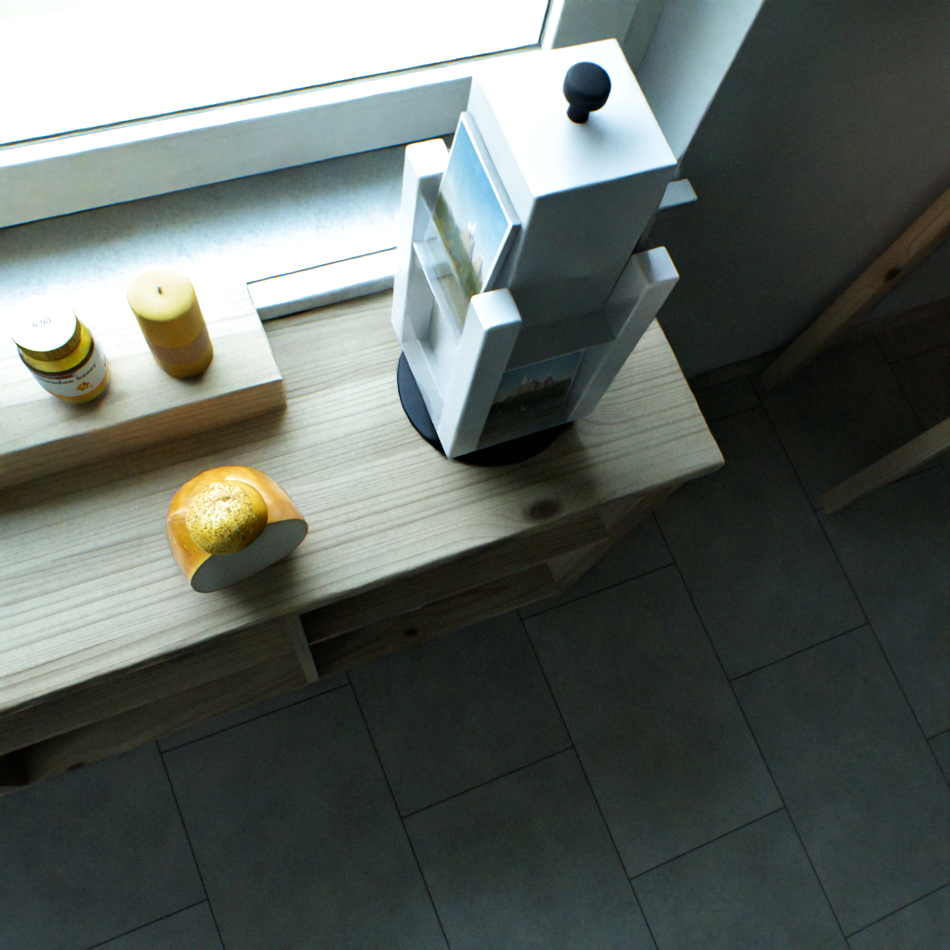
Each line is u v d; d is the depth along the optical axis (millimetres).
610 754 1667
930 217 1373
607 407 970
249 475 771
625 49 974
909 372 2019
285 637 1189
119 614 823
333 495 889
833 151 1125
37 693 792
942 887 1715
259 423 895
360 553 878
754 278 1438
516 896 1571
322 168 958
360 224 948
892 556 1886
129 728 1450
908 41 951
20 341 701
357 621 1212
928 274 1780
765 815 1690
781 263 1421
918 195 1369
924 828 1740
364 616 1215
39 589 816
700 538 1817
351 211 950
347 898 1521
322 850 1534
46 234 882
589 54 580
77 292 872
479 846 1582
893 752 1770
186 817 1509
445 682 1647
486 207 600
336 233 940
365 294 952
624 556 1777
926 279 1807
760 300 1549
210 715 1478
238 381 828
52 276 872
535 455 933
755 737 1727
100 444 821
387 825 1563
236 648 1174
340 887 1523
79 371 741
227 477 759
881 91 1029
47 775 1410
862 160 1180
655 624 1751
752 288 1478
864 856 1703
